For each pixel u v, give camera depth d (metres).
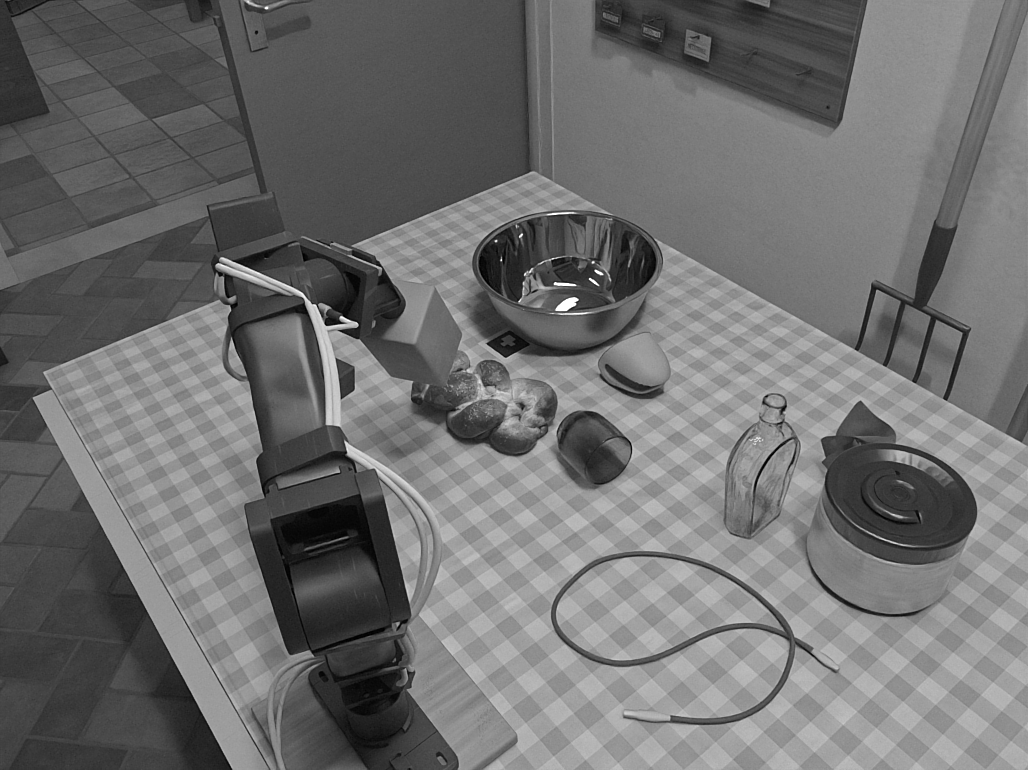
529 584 1.056
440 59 2.190
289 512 0.555
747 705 0.927
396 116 2.179
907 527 0.947
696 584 1.045
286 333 0.666
